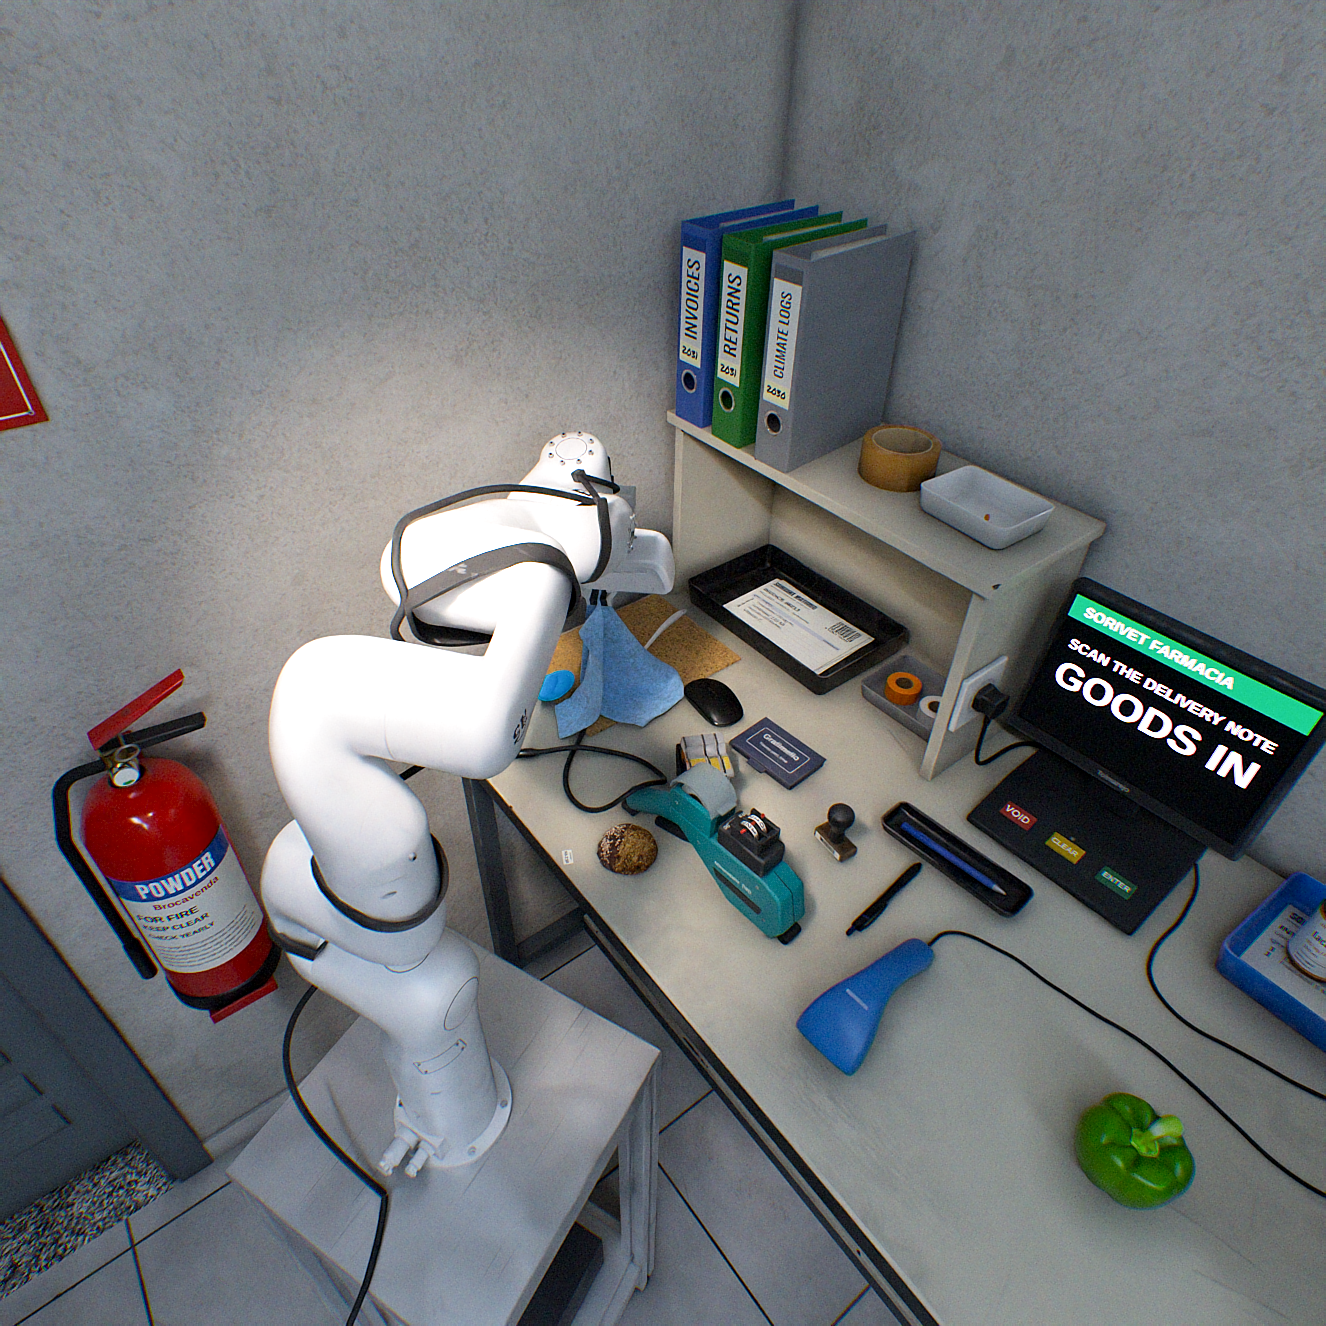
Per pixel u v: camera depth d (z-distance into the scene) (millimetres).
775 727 1235
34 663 979
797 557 1540
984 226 1054
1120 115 895
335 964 751
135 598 1011
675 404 1374
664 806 1054
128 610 1013
